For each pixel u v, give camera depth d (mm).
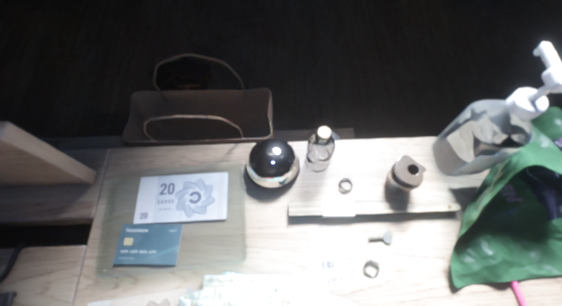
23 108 1583
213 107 557
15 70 1696
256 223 408
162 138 614
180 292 370
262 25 1850
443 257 388
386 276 378
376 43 1783
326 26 1845
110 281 376
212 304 330
